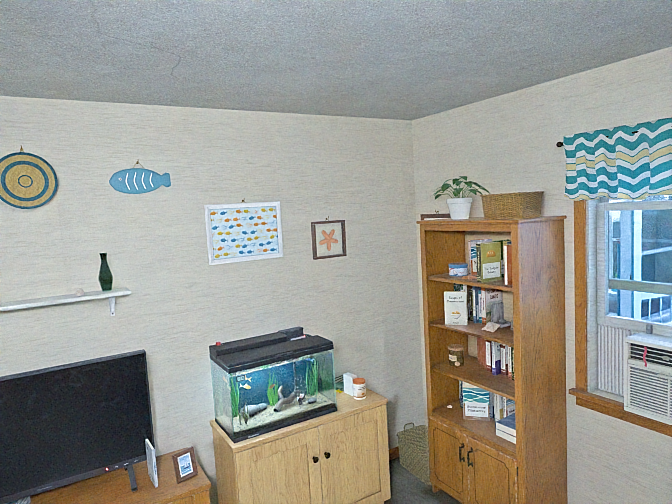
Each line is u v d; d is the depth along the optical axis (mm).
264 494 2437
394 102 2763
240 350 2558
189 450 2351
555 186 2498
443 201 3208
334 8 1415
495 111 2776
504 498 2481
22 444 2101
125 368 2307
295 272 2973
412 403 3536
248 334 2830
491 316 2736
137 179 2446
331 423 2620
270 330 2903
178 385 2630
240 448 2345
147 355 2536
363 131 3186
